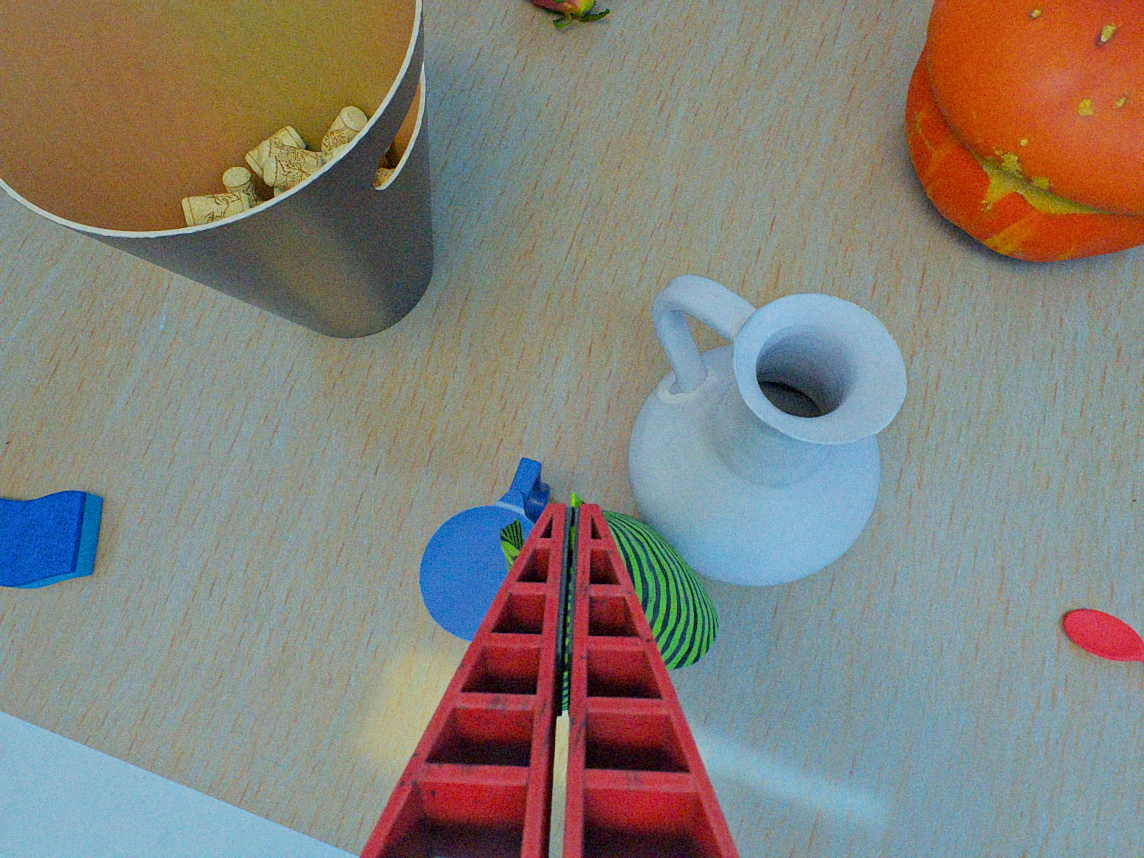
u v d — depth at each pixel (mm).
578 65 715
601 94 704
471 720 133
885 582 565
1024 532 567
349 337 653
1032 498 573
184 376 660
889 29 698
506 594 153
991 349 608
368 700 573
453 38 736
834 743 538
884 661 551
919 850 516
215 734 575
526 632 161
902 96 678
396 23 497
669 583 283
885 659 551
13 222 719
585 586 155
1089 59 458
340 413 639
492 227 675
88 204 471
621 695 150
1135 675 535
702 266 648
